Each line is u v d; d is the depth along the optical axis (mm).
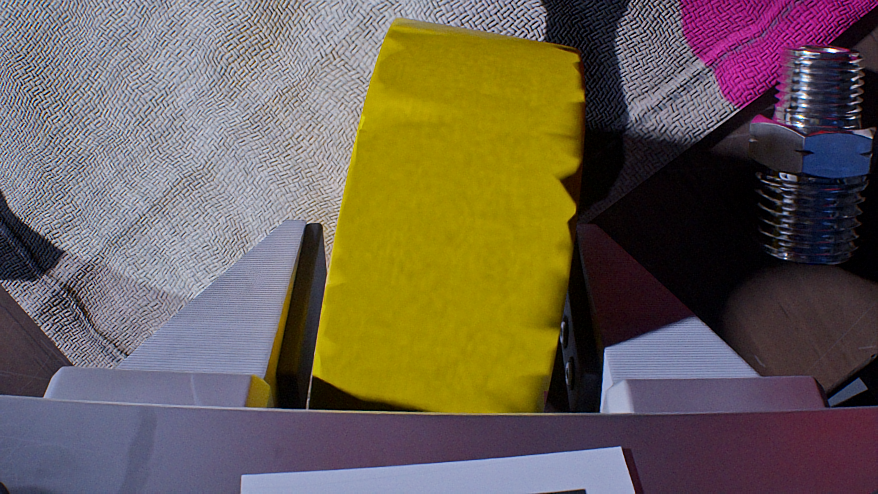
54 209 156
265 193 152
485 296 84
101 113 149
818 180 126
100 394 77
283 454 54
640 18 138
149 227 156
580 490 51
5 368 169
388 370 85
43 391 170
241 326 89
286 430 55
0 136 152
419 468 52
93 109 149
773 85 141
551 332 84
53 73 148
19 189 155
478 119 89
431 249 84
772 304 154
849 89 125
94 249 158
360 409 86
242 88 146
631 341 87
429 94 91
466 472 52
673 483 52
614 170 147
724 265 152
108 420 55
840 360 156
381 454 54
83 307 162
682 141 144
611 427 55
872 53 138
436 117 89
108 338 163
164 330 88
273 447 54
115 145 151
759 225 139
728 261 152
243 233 154
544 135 89
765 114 135
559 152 88
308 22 141
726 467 52
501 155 87
